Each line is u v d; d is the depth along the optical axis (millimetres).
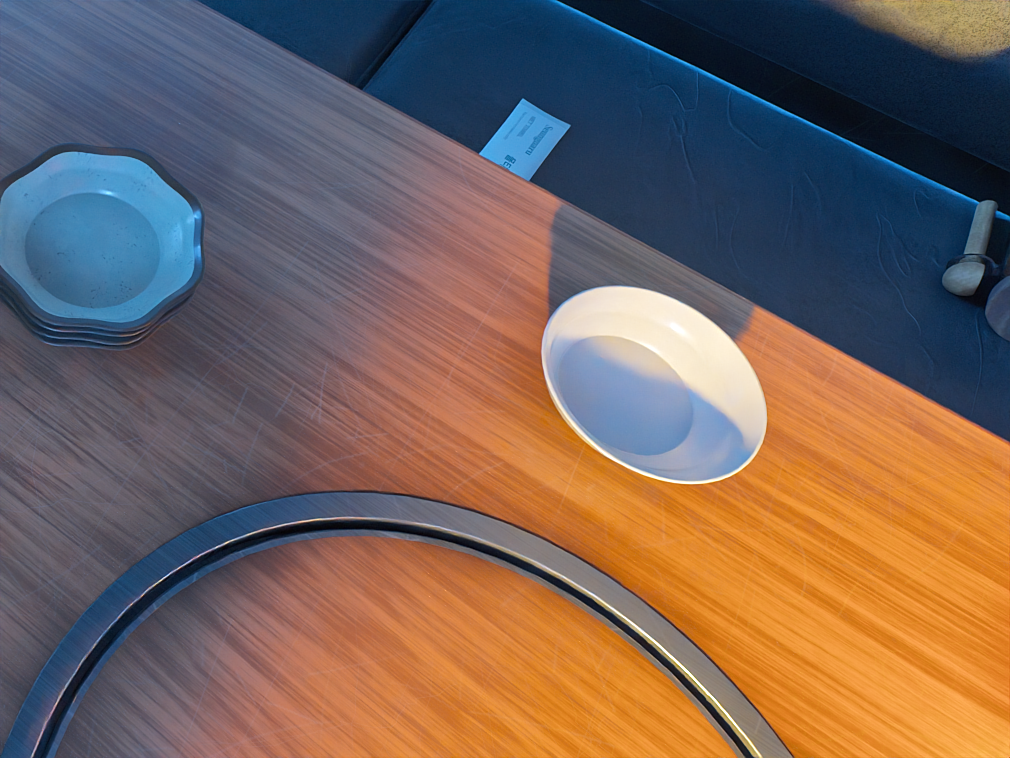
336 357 455
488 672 385
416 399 445
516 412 442
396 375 451
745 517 419
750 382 423
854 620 398
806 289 799
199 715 375
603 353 451
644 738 374
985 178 916
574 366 447
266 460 428
